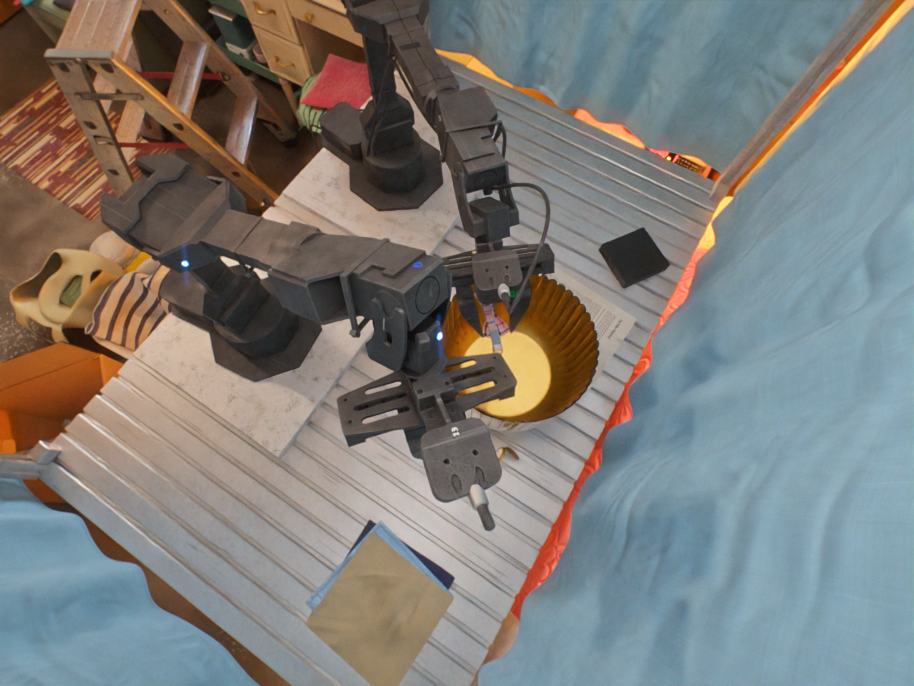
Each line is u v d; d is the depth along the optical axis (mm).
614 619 444
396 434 814
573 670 427
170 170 447
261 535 756
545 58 1015
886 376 271
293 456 800
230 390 822
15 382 1406
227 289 684
